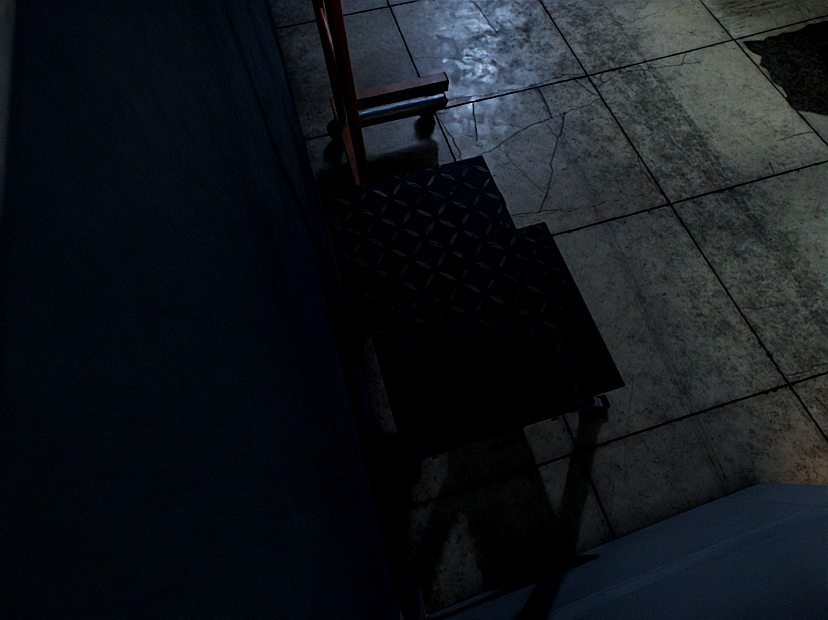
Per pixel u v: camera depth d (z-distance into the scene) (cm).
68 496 8.2
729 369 108.8
